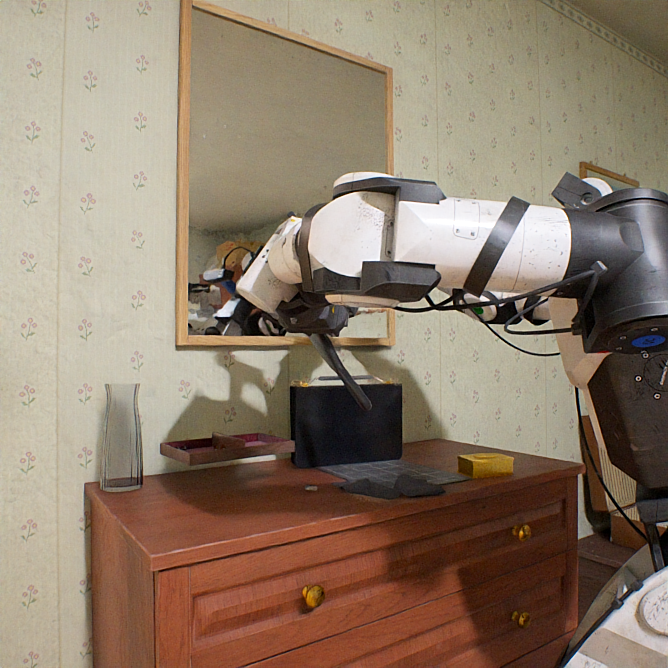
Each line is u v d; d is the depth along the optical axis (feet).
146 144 3.935
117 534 3.001
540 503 3.909
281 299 2.615
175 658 2.417
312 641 2.819
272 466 4.171
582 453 6.889
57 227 3.594
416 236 1.663
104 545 3.283
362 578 3.012
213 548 2.493
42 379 3.523
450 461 4.320
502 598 3.657
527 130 6.427
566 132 6.880
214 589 2.535
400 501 3.185
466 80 5.856
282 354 4.519
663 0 6.913
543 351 6.478
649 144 8.110
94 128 3.736
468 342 5.758
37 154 3.533
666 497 2.233
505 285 1.756
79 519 3.622
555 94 6.774
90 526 3.659
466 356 5.735
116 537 3.021
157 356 3.947
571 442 6.759
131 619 2.755
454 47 5.768
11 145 3.448
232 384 4.266
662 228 1.732
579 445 6.855
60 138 3.613
